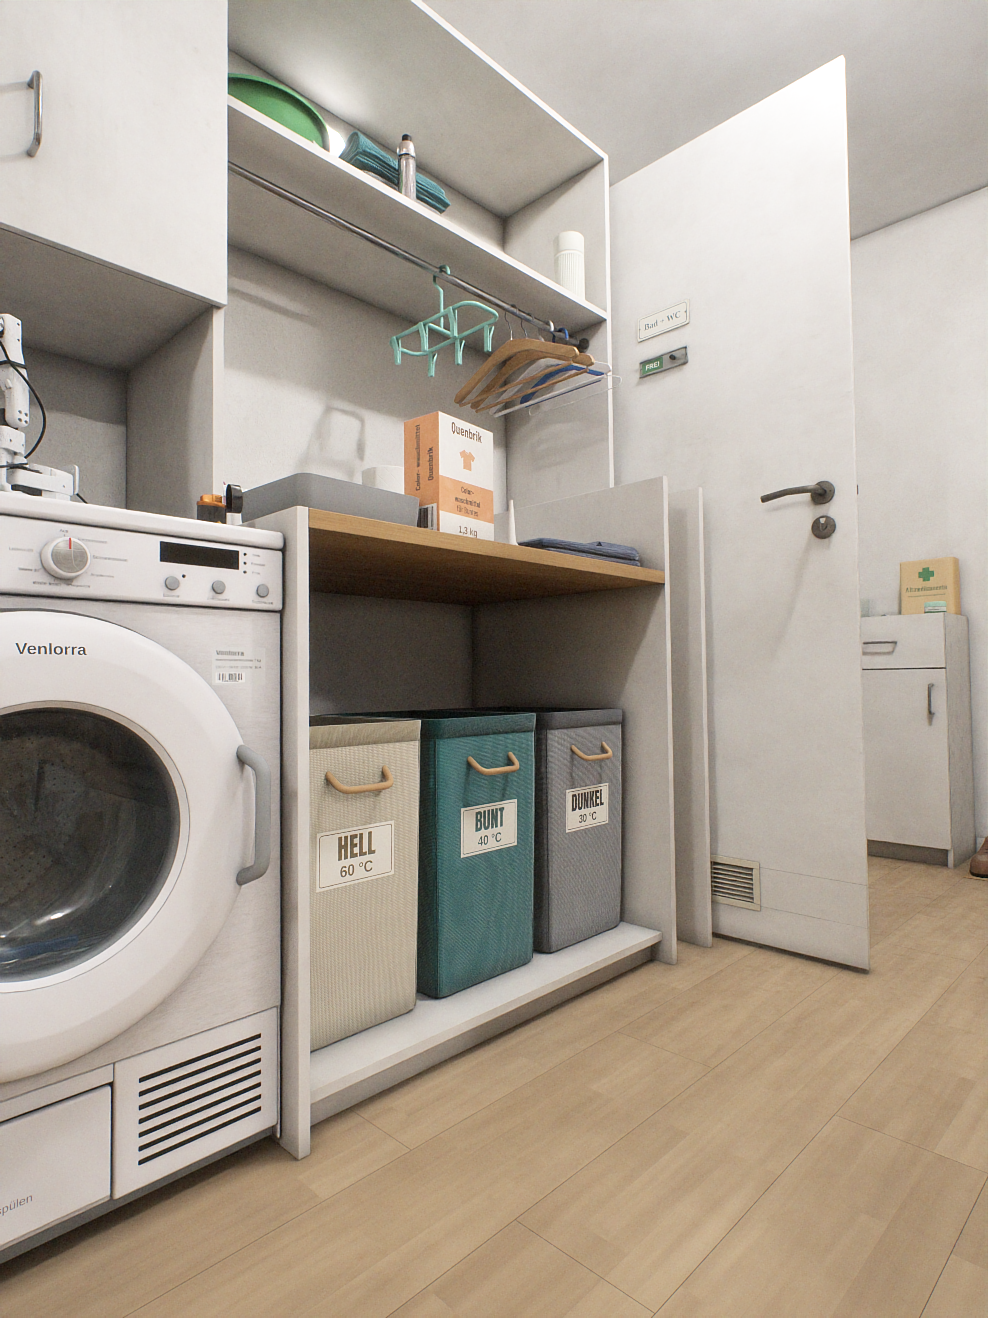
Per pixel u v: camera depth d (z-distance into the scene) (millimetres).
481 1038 1325
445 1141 1041
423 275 1788
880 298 2962
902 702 2583
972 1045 1294
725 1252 833
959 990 1521
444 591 1798
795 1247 839
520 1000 1356
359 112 1855
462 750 1385
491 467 1401
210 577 970
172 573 936
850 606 1640
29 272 1120
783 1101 1129
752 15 2003
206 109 1208
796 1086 1171
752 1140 1035
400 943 1276
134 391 1459
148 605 922
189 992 942
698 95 2275
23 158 1019
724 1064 1240
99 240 1085
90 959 829
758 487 1791
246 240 1639
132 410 1464
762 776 1773
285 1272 812
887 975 1602
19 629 784
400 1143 1037
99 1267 822
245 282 1679
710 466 1880
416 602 2003
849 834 1634
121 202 1109
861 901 1614
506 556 1330
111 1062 875
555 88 2242
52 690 802
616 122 2381
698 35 2063
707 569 1881
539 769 1569
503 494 2258
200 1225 884
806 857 1698
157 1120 911
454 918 1364
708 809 1800
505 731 1464
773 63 2160
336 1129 1072
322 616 1794
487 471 1391
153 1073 909
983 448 2709
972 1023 1376
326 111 1849
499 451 2252
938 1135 1041
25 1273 815
